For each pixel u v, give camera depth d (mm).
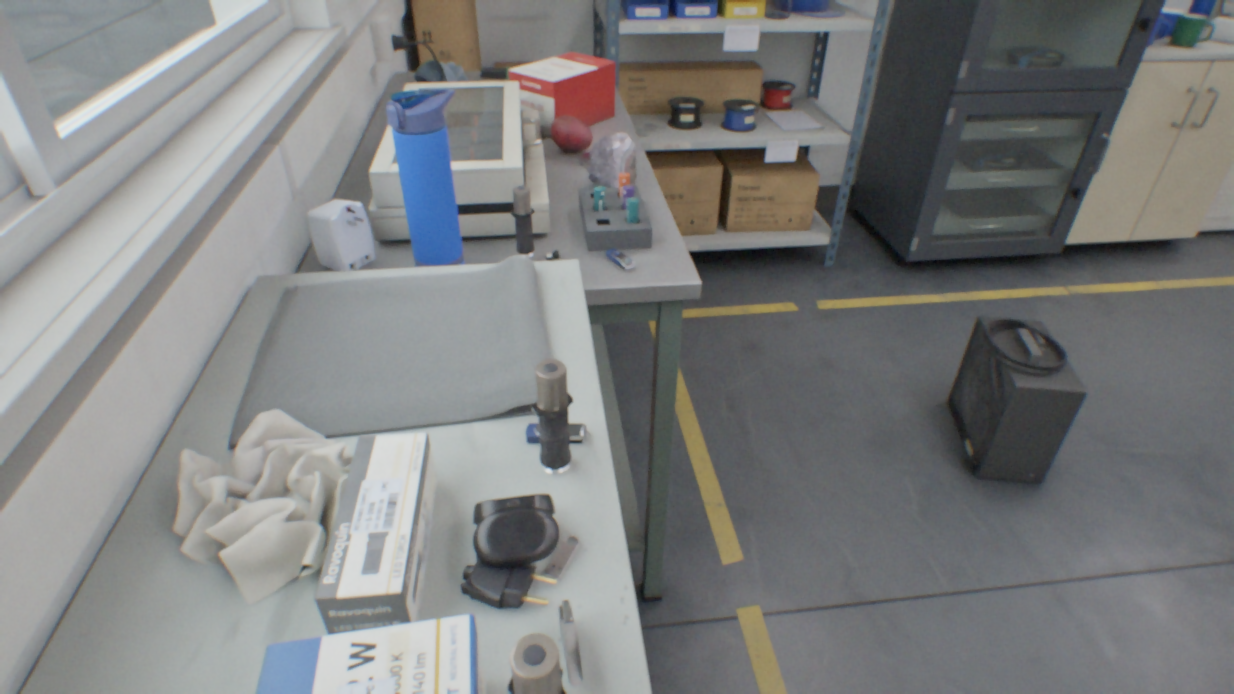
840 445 1869
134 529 554
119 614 493
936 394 2050
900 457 1836
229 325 816
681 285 1017
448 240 987
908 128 2525
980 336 1849
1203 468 1820
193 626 487
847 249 2778
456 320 792
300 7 1305
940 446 1872
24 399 455
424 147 903
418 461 544
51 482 471
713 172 2460
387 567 464
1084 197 2597
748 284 2545
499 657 472
